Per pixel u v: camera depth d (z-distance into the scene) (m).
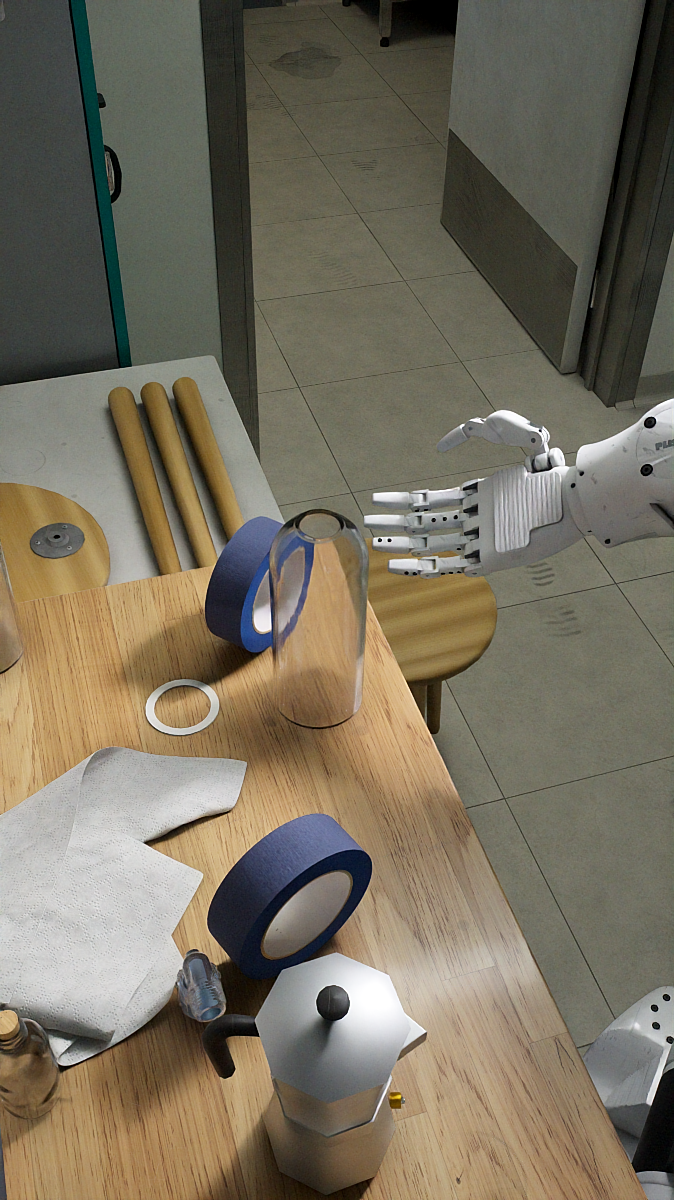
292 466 2.726
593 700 2.216
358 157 3.988
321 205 3.717
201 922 0.859
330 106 4.308
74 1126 0.751
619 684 2.248
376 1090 0.640
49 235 1.538
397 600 1.768
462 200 3.426
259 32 4.866
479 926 0.861
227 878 0.770
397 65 4.625
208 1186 0.726
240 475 1.505
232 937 0.766
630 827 2.007
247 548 0.988
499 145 3.114
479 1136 0.752
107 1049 0.788
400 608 1.755
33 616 1.086
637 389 2.916
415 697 1.741
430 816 0.931
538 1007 0.816
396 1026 0.649
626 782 2.077
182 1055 0.786
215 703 1.011
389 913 0.867
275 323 3.190
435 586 1.792
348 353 3.087
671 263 2.682
